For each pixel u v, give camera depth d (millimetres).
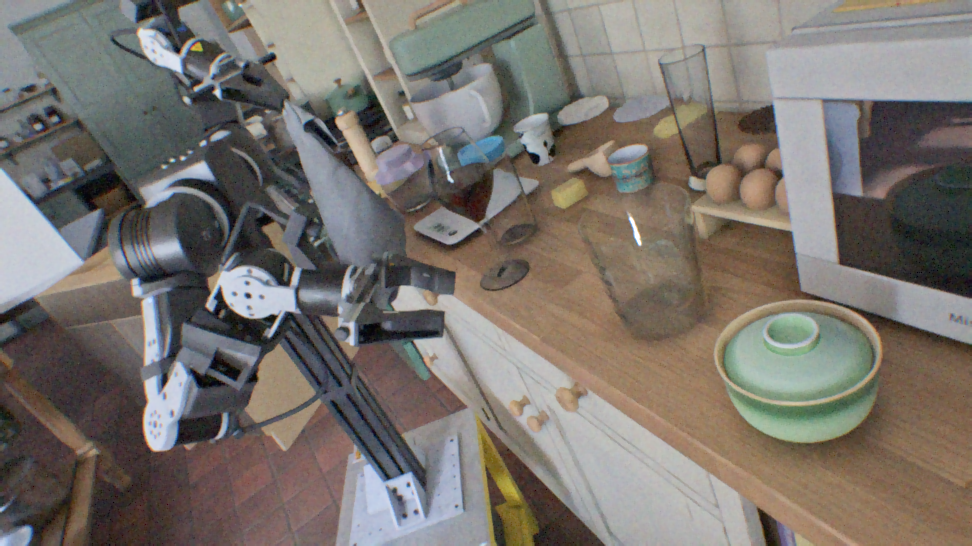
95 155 5307
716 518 688
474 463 1203
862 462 446
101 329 2115
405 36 1164
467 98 1199
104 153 5345
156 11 798
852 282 540
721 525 687
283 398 2303
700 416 538
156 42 828
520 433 1446
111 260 2337
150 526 2218
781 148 520
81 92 4862
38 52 4652
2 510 1954
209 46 841
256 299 579
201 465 2424
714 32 1010
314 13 2544
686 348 617
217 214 776
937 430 445
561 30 1349
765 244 711
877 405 480
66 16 4678
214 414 671
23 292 2320
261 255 601
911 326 532
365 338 548
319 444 2241
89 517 2023
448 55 1190
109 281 1908
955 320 475
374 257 650
